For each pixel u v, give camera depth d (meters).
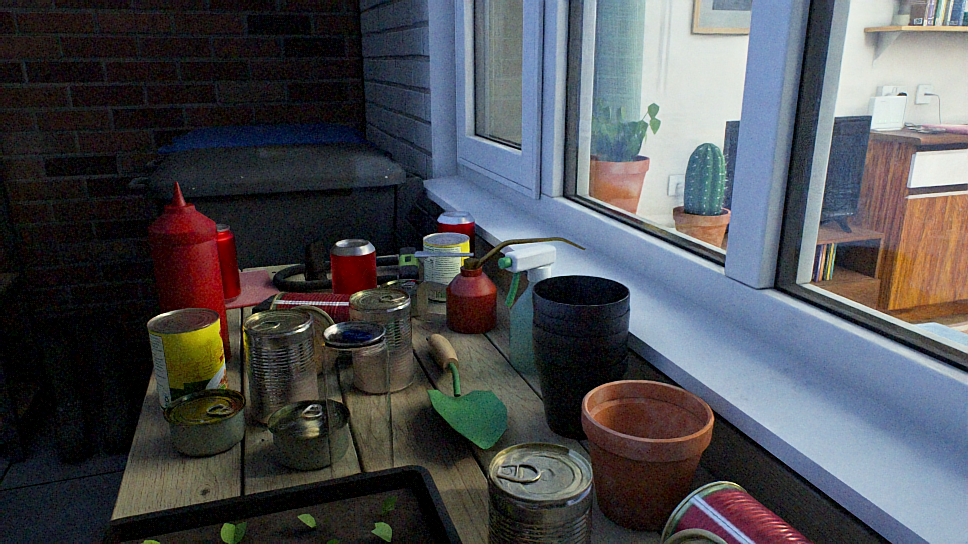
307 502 0.561
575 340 0.683
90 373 2.527
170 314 0.813
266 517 0.542
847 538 0.515
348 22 2.463
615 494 0.586
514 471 0.489
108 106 2.307
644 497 0.573
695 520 0.489
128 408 2.292
